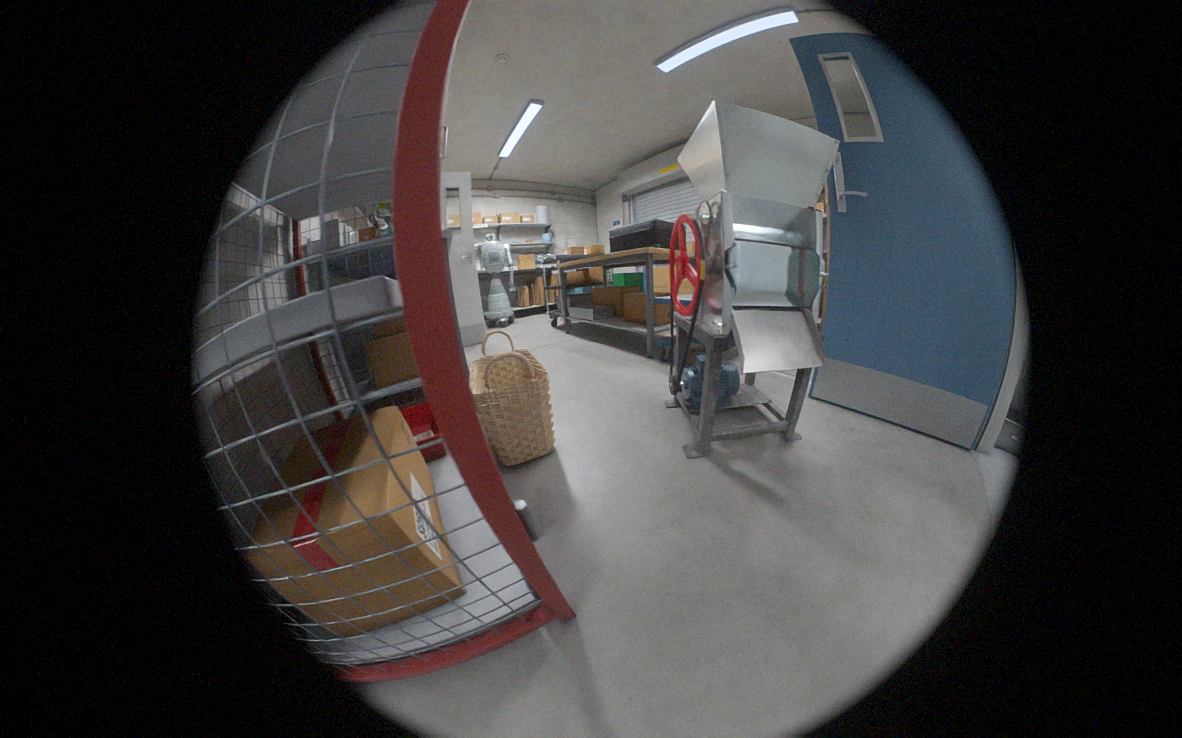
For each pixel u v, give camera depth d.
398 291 0.165
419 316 0.119
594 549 0.485
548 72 1.398
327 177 0.276
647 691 0.179
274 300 0.291
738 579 0.365
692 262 0.682
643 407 1.124
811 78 0.443
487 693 0.147
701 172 0.583
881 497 0.413
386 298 0.124
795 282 0.636
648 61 1.307
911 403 0.598
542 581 0.241
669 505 0.598
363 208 1.044
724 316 0.617
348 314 0.107
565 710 0.143
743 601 0.315
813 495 0.521
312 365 0.529
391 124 0.248
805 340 0.606
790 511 0.497
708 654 0.229
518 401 0.693
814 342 0.603
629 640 0.278
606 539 0.511
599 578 0.412
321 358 0.557
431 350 0.129
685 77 1.500
